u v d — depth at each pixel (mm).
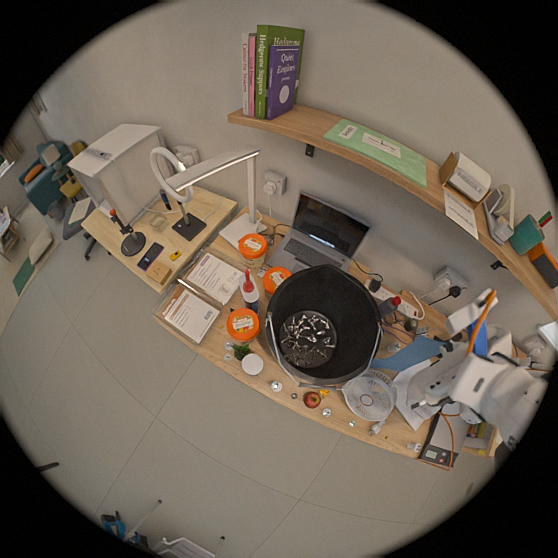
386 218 717
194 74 551
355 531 800
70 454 909
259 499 978
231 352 764
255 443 1184
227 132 760
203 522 844
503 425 106
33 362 1202
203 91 614
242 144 784
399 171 376
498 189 316
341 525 844
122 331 1465
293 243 965
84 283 1621
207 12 306
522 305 496
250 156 640
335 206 785
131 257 921
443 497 828
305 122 453
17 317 1365
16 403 956
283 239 974
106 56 508
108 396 1221
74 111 1024
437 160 432
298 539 796
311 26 290
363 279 919
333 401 693
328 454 1149
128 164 783
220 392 1334
